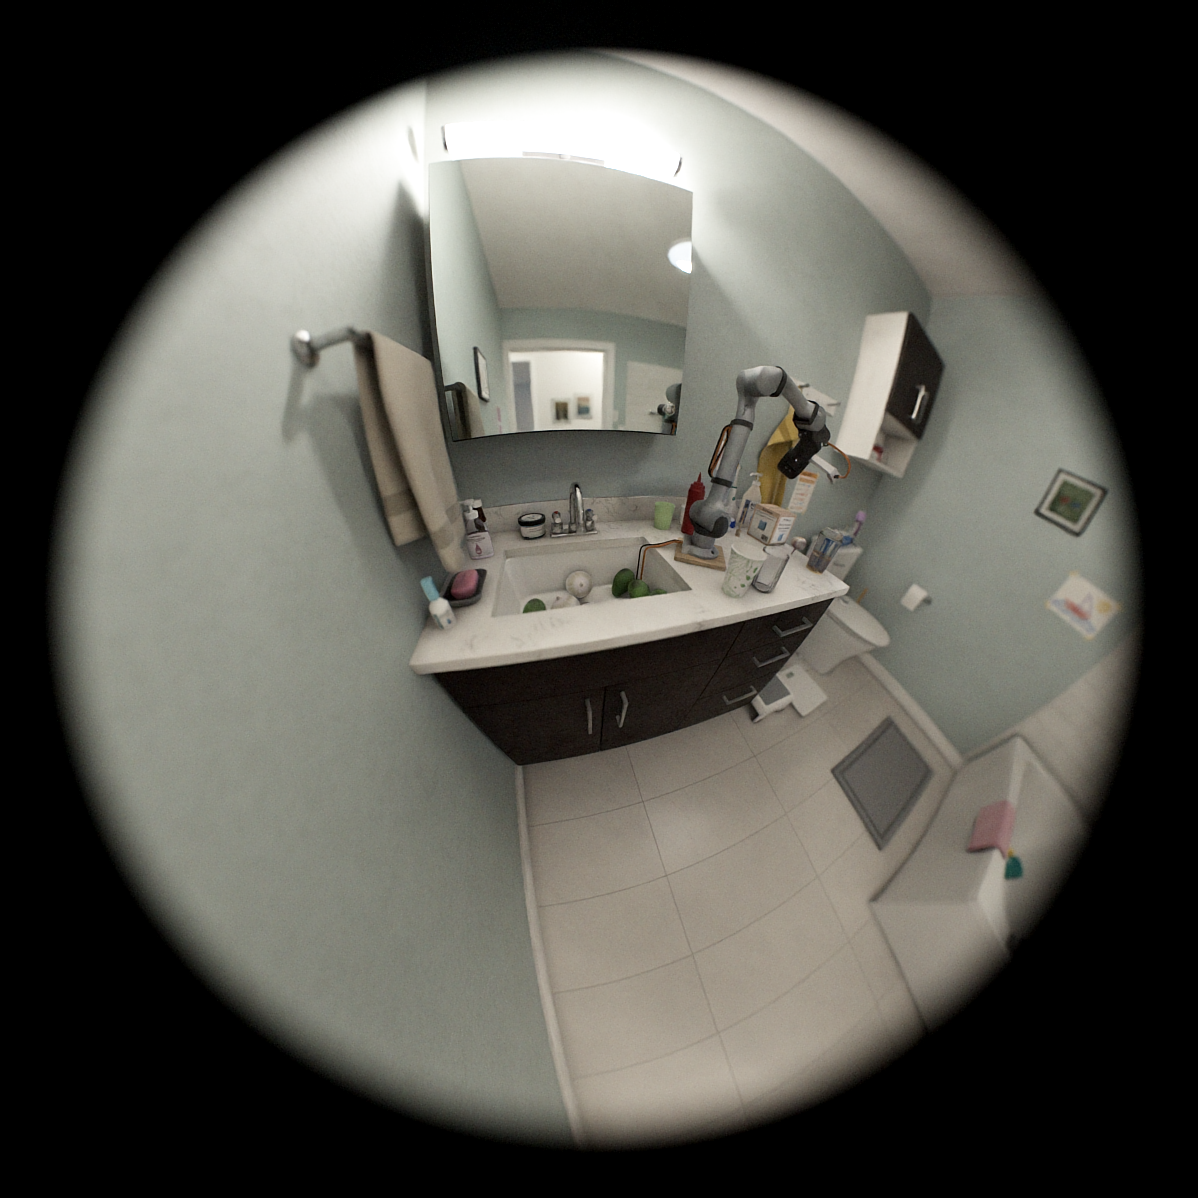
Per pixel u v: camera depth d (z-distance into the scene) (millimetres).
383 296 181
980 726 441
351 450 217
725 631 517
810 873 475
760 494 788
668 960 346
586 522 720
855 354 503
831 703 1063
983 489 409
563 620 433
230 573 84
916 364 357
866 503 1084
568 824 736
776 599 489
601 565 766
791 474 643
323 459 173
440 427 356
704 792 813
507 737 627
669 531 782
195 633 55
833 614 1061
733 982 250
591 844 678
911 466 755
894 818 501
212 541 68
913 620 897
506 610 574
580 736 726
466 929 204
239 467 80
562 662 446
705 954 344
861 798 628
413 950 107
